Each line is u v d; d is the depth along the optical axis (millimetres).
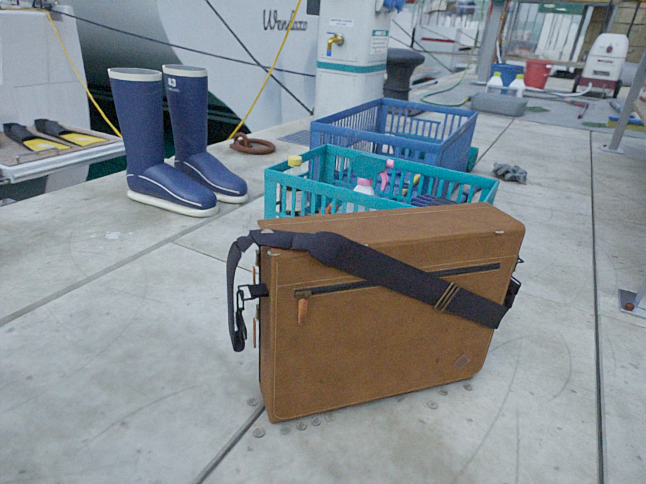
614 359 802
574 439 638
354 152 1209
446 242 562
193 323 813
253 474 557
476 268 599
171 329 794
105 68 4459
